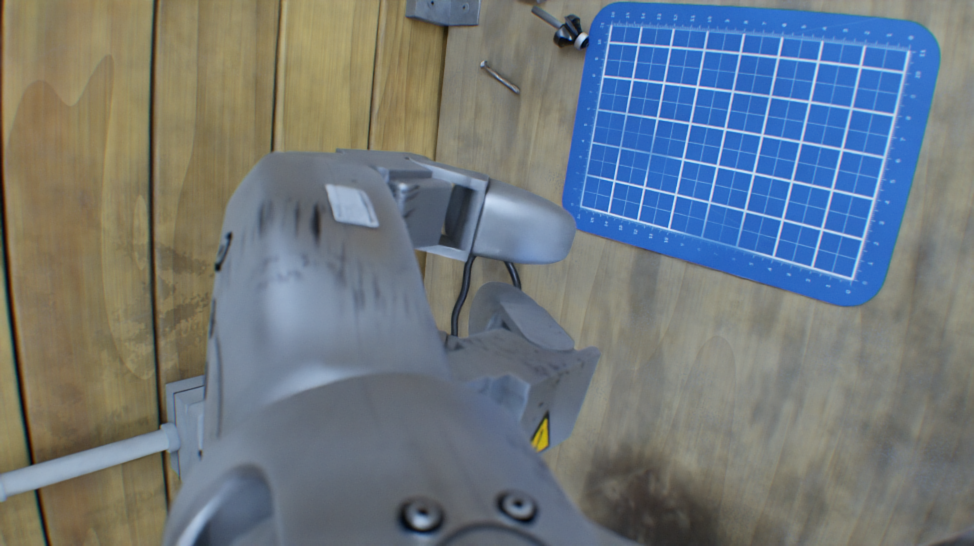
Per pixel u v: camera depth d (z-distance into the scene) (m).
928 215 0.320
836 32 0.337
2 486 0.331
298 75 0.454
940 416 0.326
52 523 0.382
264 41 0.426
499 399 0.131
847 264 0.351
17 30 0.302
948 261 0.316
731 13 0.377
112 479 0.413
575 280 0.487
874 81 0.328
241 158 0.437
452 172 0.180
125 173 0.374
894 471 0.346
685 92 0.406
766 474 0.401
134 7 0.350
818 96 0.350
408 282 0.109
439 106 0.576
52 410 0.369
